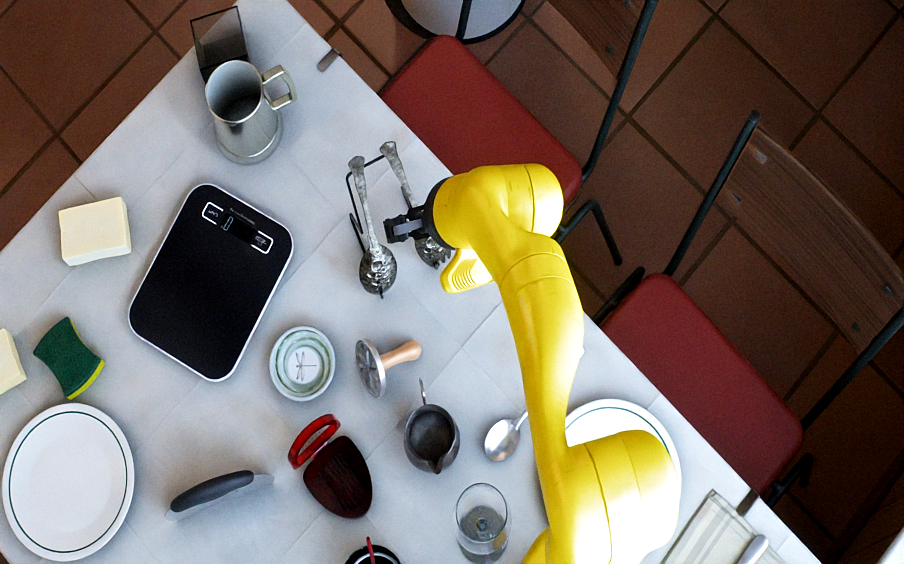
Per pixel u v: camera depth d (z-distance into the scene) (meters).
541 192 1.256
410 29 2.809
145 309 1.858
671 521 1.049
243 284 1.863
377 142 1.934
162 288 1.865
